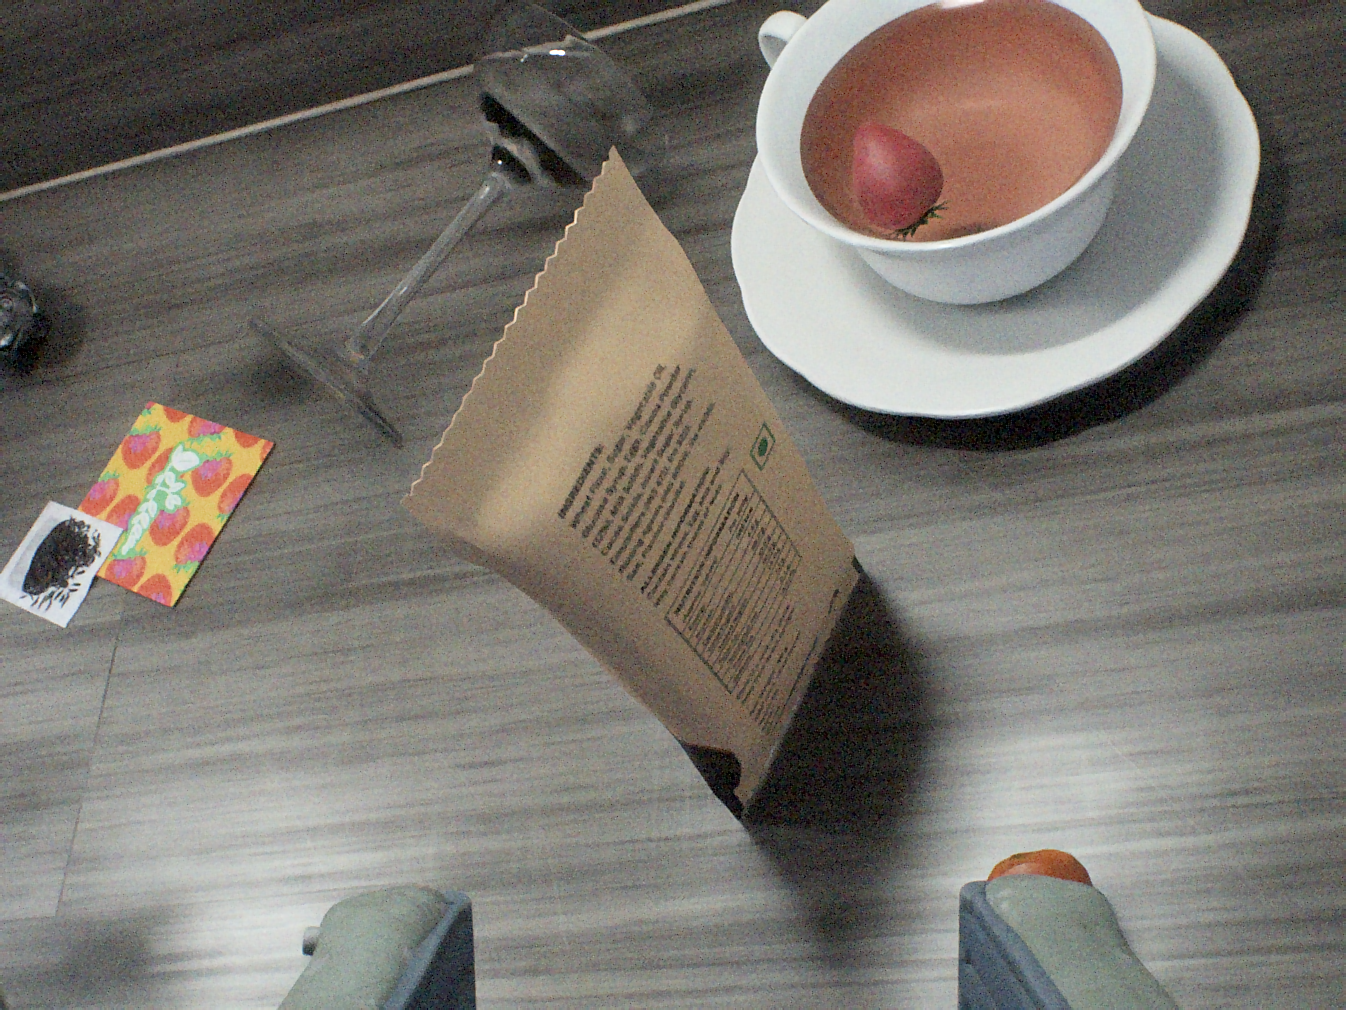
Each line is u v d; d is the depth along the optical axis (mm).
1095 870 373
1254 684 380
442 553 490
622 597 308
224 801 475
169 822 479
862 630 425
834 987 382
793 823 406
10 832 499
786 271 475
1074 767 386
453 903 148
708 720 355
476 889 430
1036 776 389
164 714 499
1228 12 479
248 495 532
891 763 404
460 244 552
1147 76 400
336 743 470
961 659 410
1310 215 435
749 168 520
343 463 523
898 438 449
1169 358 430
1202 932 358
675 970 399
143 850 477
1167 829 371
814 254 478
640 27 571
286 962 441
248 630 503
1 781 511
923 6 454
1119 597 403
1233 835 366
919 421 450
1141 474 417
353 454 523
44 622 538
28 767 510
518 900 424
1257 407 414
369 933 140
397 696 470
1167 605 397
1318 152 444
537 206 547
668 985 397
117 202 636
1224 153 436
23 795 505
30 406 595
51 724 515
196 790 481
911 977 377
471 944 150
